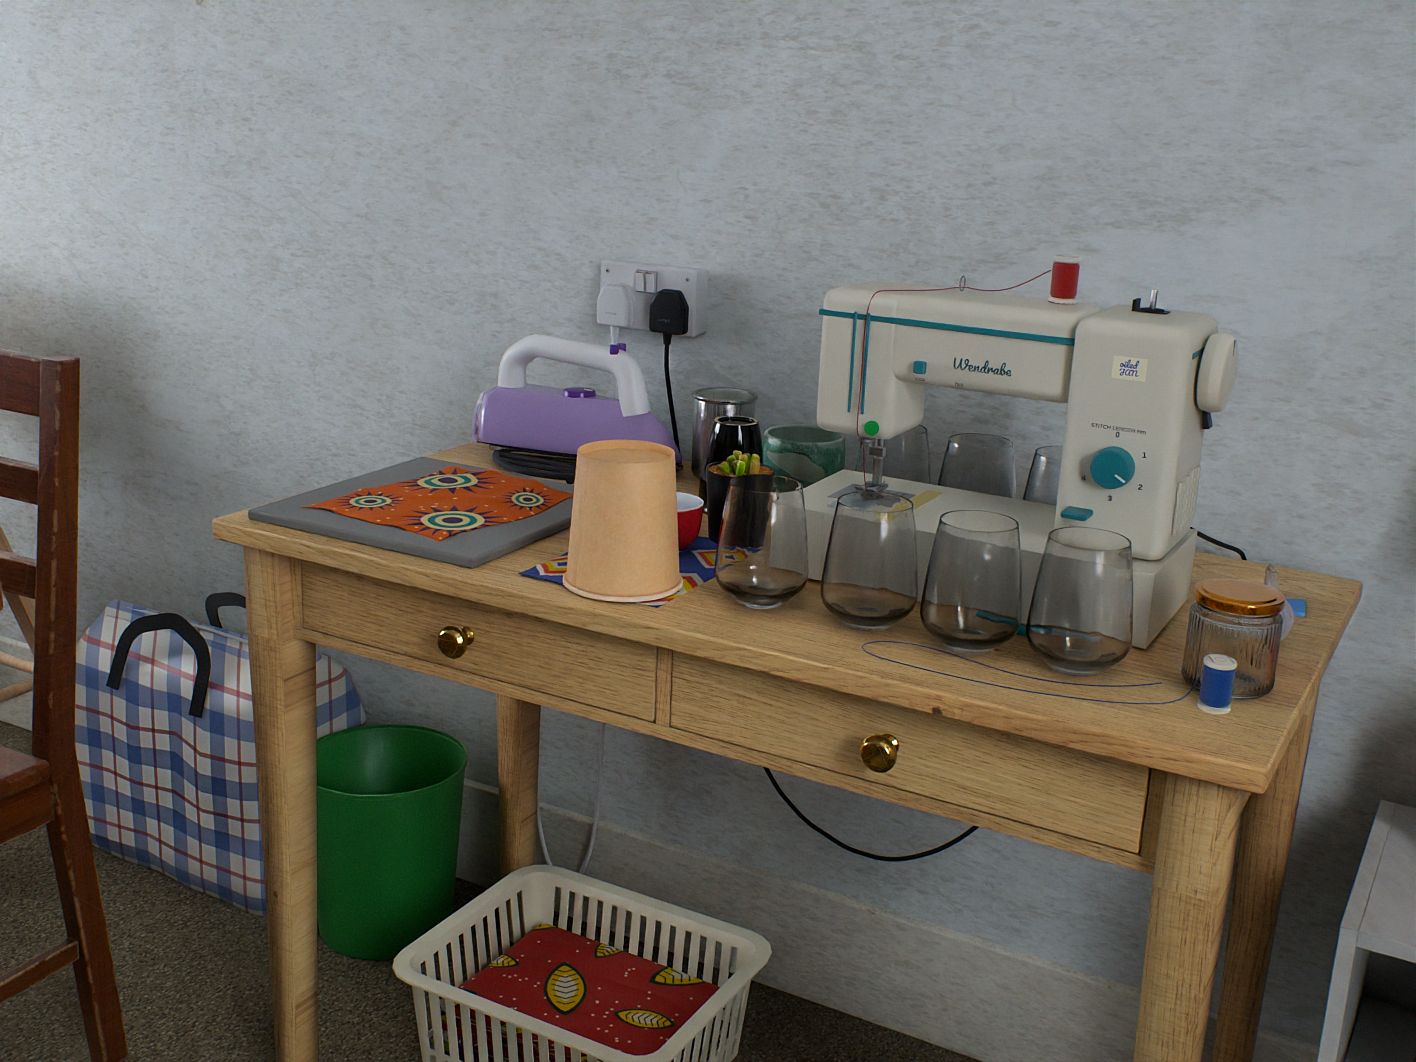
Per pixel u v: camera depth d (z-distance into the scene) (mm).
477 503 1723
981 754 1321
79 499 2692
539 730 2195
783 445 1793
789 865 2133
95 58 2428
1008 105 1746
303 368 2365
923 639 1403
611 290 1995
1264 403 1684
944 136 1790
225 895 2318
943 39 1765
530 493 1773
